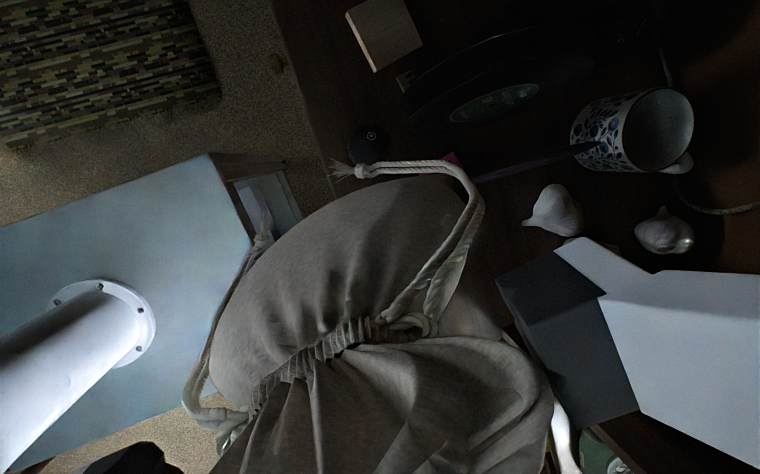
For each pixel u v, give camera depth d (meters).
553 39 0.287
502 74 0.274
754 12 0.371
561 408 0.617
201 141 1.116
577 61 0.288
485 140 0.447
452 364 0.058
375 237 0.105
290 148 1.157
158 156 1.109
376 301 0.089
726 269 0.486
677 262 0.528
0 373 0.301
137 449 0.068
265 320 0.097
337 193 0.436
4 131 1.034
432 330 0.078
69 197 1.100
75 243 0.452
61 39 1.003
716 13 0.403
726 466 0.264
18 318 0.463
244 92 1.102
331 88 0.409
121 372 0.498
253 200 0.938
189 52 1.053
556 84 0.337
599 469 0.609
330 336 0.078
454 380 0.053
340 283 0.096
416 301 0.090
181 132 1.102
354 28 0.391
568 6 0.424
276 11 0.384
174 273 0.478
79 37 1.008
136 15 1.015
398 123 0.428
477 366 0.055
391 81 0.416
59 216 0.443
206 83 1.078
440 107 0.317
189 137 1.109
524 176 0.465
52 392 0.329
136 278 0.472
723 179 0.454
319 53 0.399
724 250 0.482
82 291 0.457
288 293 0.100
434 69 0.287
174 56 1.050
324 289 0.094
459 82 0.329
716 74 0.423
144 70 1.048
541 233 0.487
